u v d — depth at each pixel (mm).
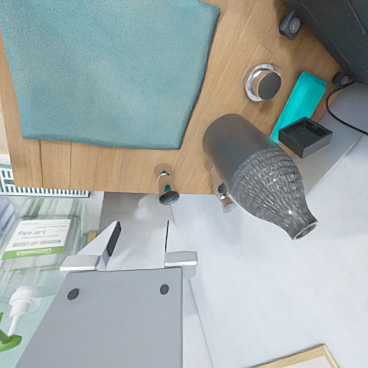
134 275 111
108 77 234
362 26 210
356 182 408
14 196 652
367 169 392
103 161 314
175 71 263
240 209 743
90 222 905
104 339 80
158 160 362
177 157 377
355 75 375
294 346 456
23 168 263
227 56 284
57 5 171
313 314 433
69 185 316
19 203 678
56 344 76
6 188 616
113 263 904
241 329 624
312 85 366
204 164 422
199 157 402
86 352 75
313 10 231
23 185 280
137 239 1079
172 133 330
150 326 87
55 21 178
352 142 417
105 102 251
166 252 137
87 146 285
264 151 252
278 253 556
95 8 185
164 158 365
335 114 461
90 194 780
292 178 227
